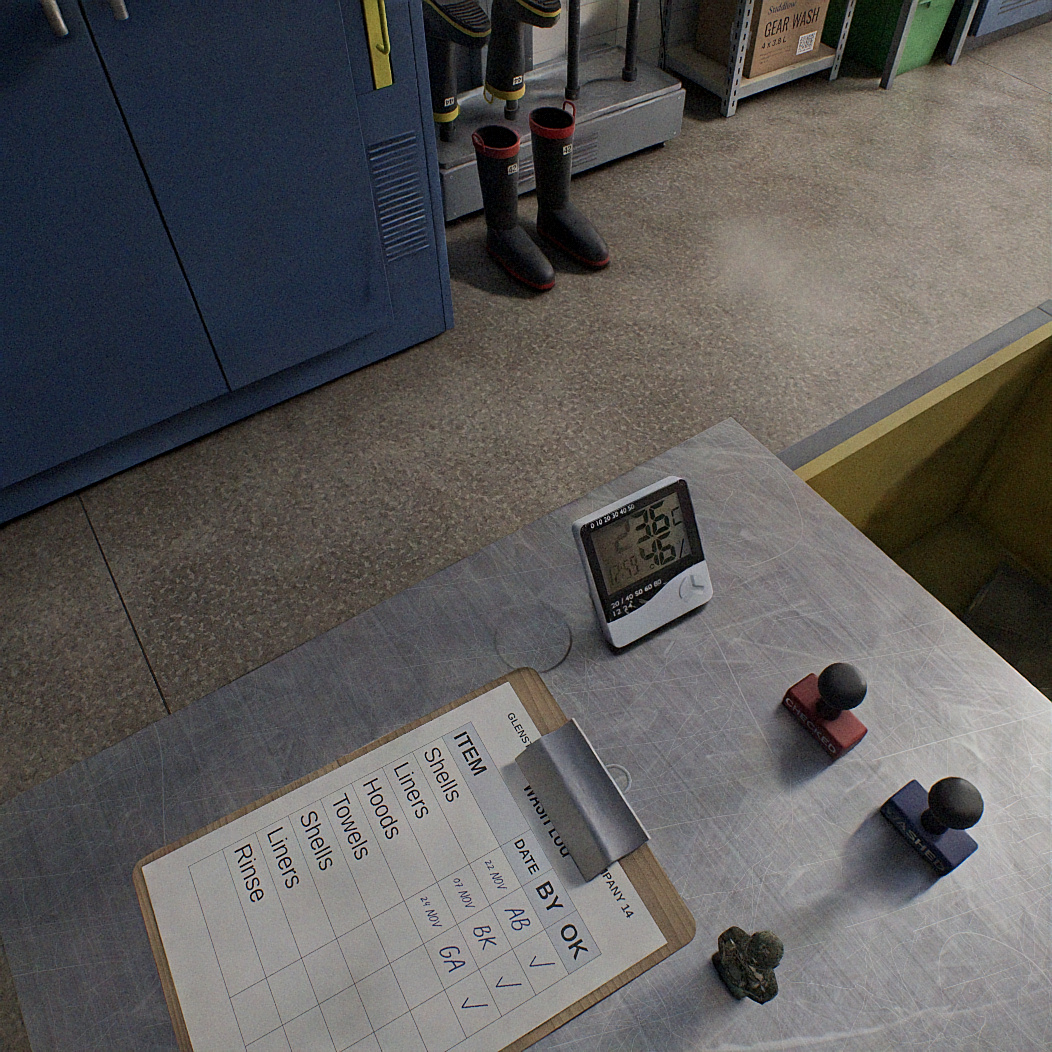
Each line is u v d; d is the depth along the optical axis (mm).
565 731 610
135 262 1612
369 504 1924
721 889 558
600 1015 513
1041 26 3476
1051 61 3271
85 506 1934
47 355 1635
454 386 2159
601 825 568
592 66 2817
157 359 1780
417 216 1949
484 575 716
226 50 1449
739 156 2832
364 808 590
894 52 3018
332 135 1664
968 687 644
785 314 2316
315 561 1829
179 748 624
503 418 2086
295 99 1575
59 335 1622
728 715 634
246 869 565
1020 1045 497
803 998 516
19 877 567
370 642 677
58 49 1307
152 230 1589
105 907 555
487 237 2460
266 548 1852
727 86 2919
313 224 1774
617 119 2641
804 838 577
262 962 530
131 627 1733
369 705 644
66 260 1535
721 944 520
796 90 3122
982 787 596
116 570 1822
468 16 2119
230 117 1530
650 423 2067
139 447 1944
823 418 2070
